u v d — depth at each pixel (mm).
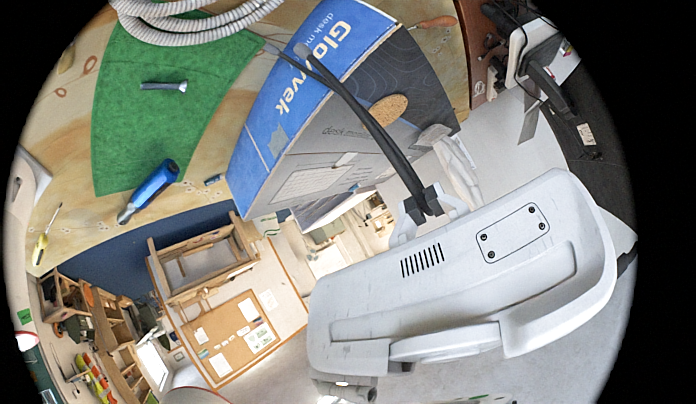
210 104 228
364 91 200
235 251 2734
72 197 135
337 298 130
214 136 305
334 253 5283
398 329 88
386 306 98
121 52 52
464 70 355
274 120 262
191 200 450
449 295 76
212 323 2242
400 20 173
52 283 477
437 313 76
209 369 1958
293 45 182
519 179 801
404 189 1439
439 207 121
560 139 227
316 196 581
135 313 3186
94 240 256
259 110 277
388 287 103
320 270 4790
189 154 300
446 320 71
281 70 215
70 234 172
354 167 492
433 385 1123
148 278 2616
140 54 76
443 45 243
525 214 55
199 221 2143
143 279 2493
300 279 4675
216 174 423
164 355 4944
